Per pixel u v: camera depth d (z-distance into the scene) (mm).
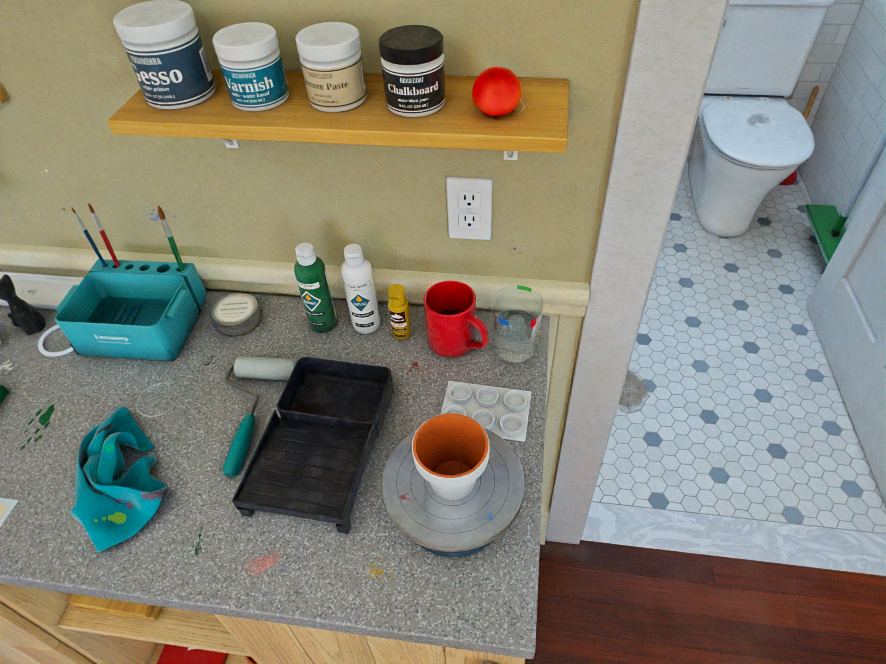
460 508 752
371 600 753
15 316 1052
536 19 751
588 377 1195
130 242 1127
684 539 1717
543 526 1672
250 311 1060
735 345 2187
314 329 1057
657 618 1580
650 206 899
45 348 1060
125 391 989
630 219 920
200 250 1117
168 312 990
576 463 1421
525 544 793
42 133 978
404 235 1024
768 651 1518
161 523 832
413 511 752
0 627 1095
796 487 1810
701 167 2614
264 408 956
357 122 739
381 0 760
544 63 788
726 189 2390
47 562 801
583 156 874
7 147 1008
